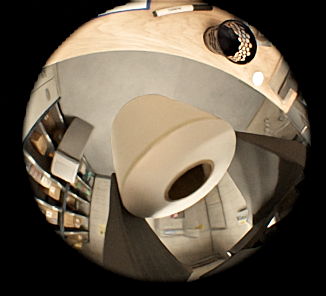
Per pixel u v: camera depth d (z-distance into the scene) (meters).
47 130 0.897
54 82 0.688
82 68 0.781
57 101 0.888
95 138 1.592
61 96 0.933
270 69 0.198
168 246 1.693
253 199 0.060
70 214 1.046
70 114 1.176
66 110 1.110
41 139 0.719
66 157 0.889
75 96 1.007
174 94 1.208
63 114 1.141
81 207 1.803
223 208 1.902
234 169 0.070
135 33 0.155
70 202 1.237
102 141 1.659
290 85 0.182
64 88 0.872
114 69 0.899
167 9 0.104
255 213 0.060
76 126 1.163
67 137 0.995
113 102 1.193
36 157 0.794
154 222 2.085
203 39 0.170
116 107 1.250
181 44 0.186
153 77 1.035
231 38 0.154
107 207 2.055
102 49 0.167
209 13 0.111
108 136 1.593
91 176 2.446
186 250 1.643
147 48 0.189
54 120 1.026
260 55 0.172
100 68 0.850
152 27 0.148
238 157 0.062
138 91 1.138
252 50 0.122
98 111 1.246
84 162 1.979
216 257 1.298
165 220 2.164
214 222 2.032
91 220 1.686
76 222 1.164
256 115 1.478
